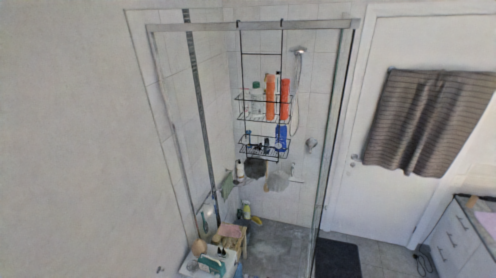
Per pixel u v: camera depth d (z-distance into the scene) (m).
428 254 2.228
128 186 1.023
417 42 1.450
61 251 0.772
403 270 2.104
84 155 0.809
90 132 0.820
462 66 1.444
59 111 0.713
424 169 1.753
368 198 2.144
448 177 1.806
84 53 0.765
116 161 0.944
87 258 0.870
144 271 1.201
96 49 0.803
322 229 2.522
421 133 1.614
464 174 1.772
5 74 0.582
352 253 2.262
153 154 1.157
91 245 0.879
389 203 2.104
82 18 0.745
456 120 1.544
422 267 2.121
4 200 0.610
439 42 1.418
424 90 1.484
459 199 1.801
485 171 1.710
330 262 2.192
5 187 0.609
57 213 0.745
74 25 0.725
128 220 1.048
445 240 1.938
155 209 1.226
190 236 1.623
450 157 1.676
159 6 1.071
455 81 1.433
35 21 0.628
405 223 2.163
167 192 1.311
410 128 1.627
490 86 1.392
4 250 0.624
